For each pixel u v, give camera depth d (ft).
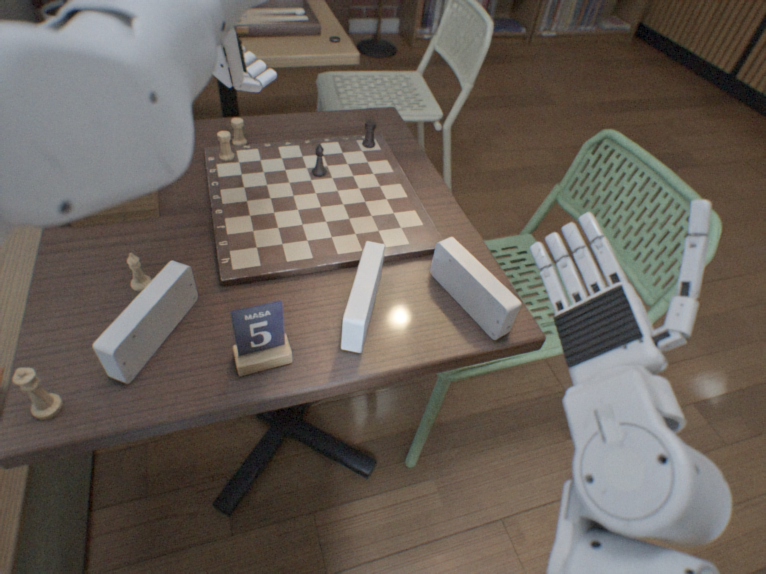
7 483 2.716
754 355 5.679
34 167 0.736
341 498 4.165
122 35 0.998
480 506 4.222
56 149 0.763
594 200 4.033
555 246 1.728
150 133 0.942
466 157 8.045
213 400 1.987
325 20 4.969
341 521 4.039
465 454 4.535
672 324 1.360
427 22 10.717
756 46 10.115
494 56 11.114
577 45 12.101
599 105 9.867
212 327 2.234
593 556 1.184
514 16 11.951
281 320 1.998
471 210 7.077
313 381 2.089
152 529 3.870
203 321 2.252
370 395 4.868
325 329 2.284
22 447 1.790
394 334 2.300
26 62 0.699
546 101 9.764
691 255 1.390
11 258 3.844
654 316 3.474
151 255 2.507
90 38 0.963
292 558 3.820
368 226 2.744
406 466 4.407
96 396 1.952
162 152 0.980
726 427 4.981
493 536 4.063
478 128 8.750
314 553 3.858
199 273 2.452
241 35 4.470
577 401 1.303
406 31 11.110
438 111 5.929
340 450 4.300
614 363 1.419
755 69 10.204
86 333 2.150
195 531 3.889
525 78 10.436
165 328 2.141
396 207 2.884
